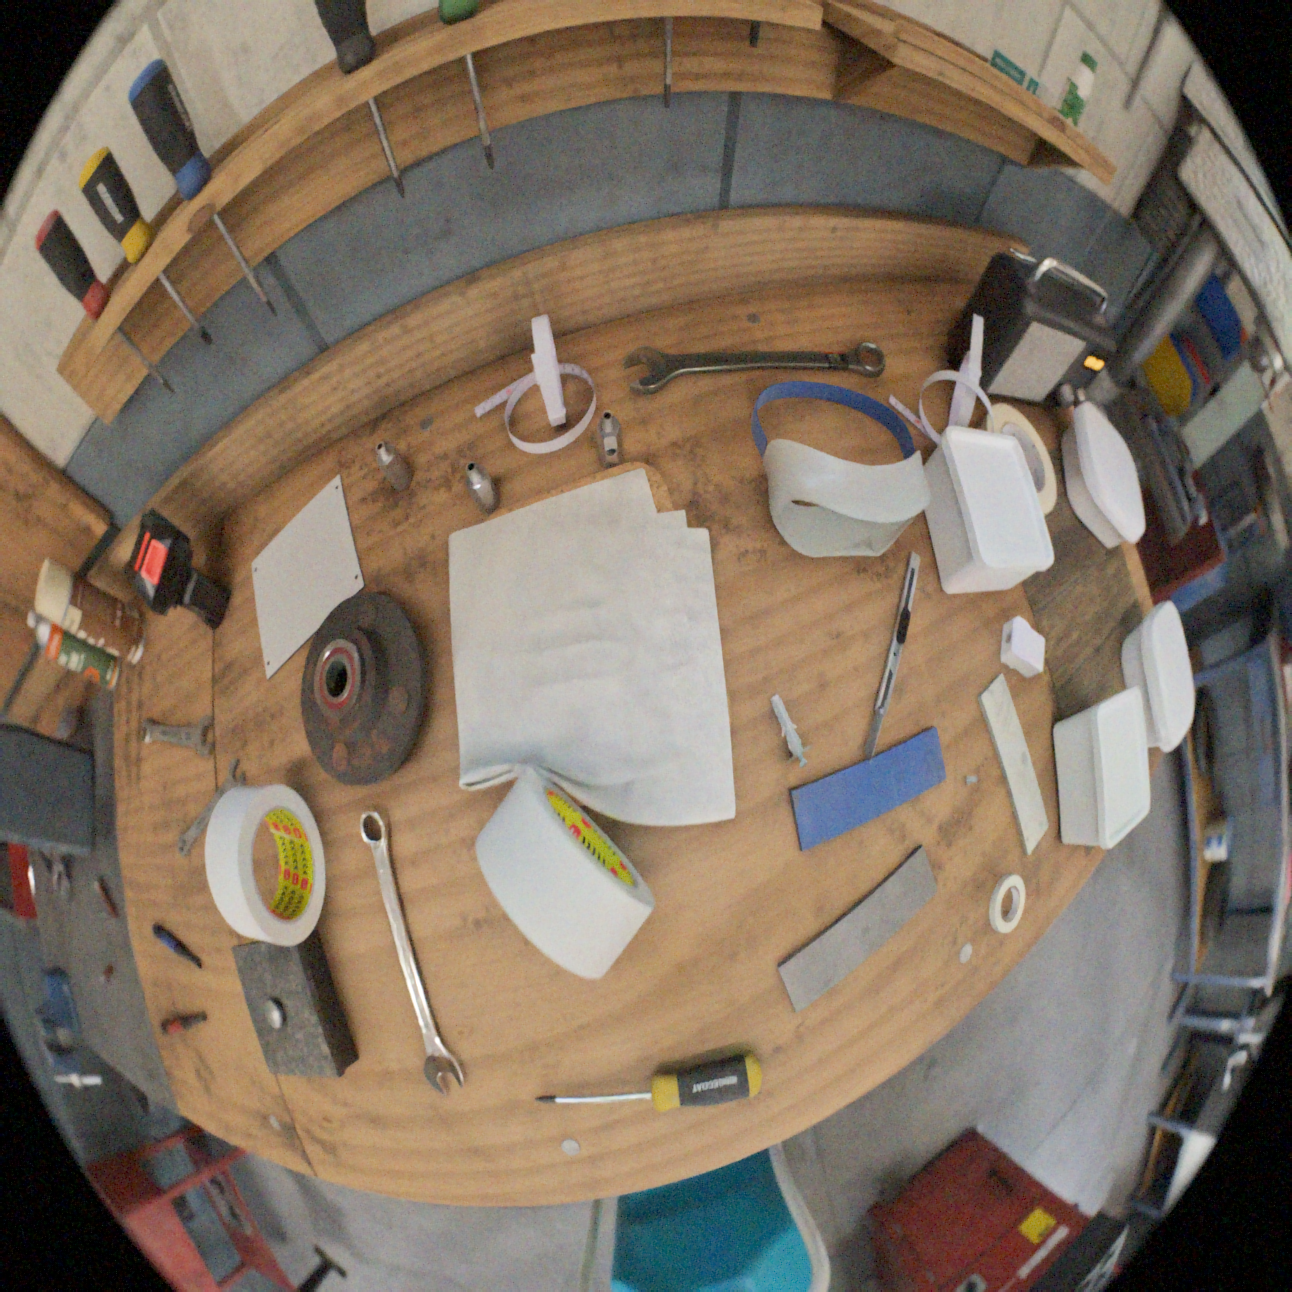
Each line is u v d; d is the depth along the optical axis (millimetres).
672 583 358
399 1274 608
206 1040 228
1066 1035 808
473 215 314
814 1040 266
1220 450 698
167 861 285
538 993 284
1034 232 418
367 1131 232
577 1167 237
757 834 315
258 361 308
